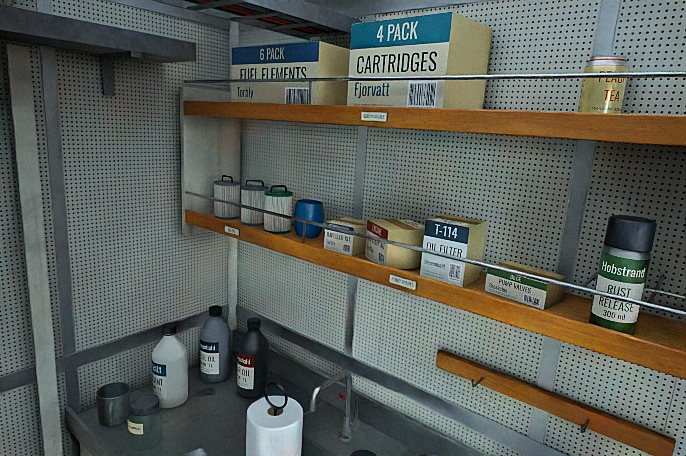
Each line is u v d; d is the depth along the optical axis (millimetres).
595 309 736
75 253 1218
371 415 1294
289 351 1505
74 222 1202
